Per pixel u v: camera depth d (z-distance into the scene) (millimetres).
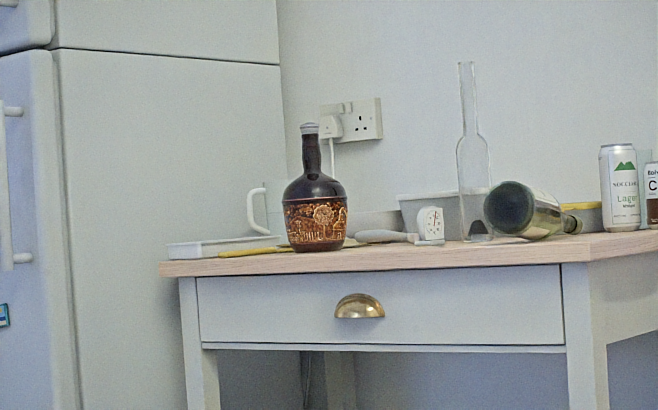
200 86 2433
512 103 2338
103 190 2218
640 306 1888
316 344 2055
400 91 2501
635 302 1874
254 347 2143
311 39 2642
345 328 2009
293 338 2080
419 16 2465
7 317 2174
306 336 2062
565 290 1754
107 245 2218
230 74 2505
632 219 2023
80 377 2155
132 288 2259
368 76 2551
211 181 2443
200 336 2224
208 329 2205
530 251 1754
